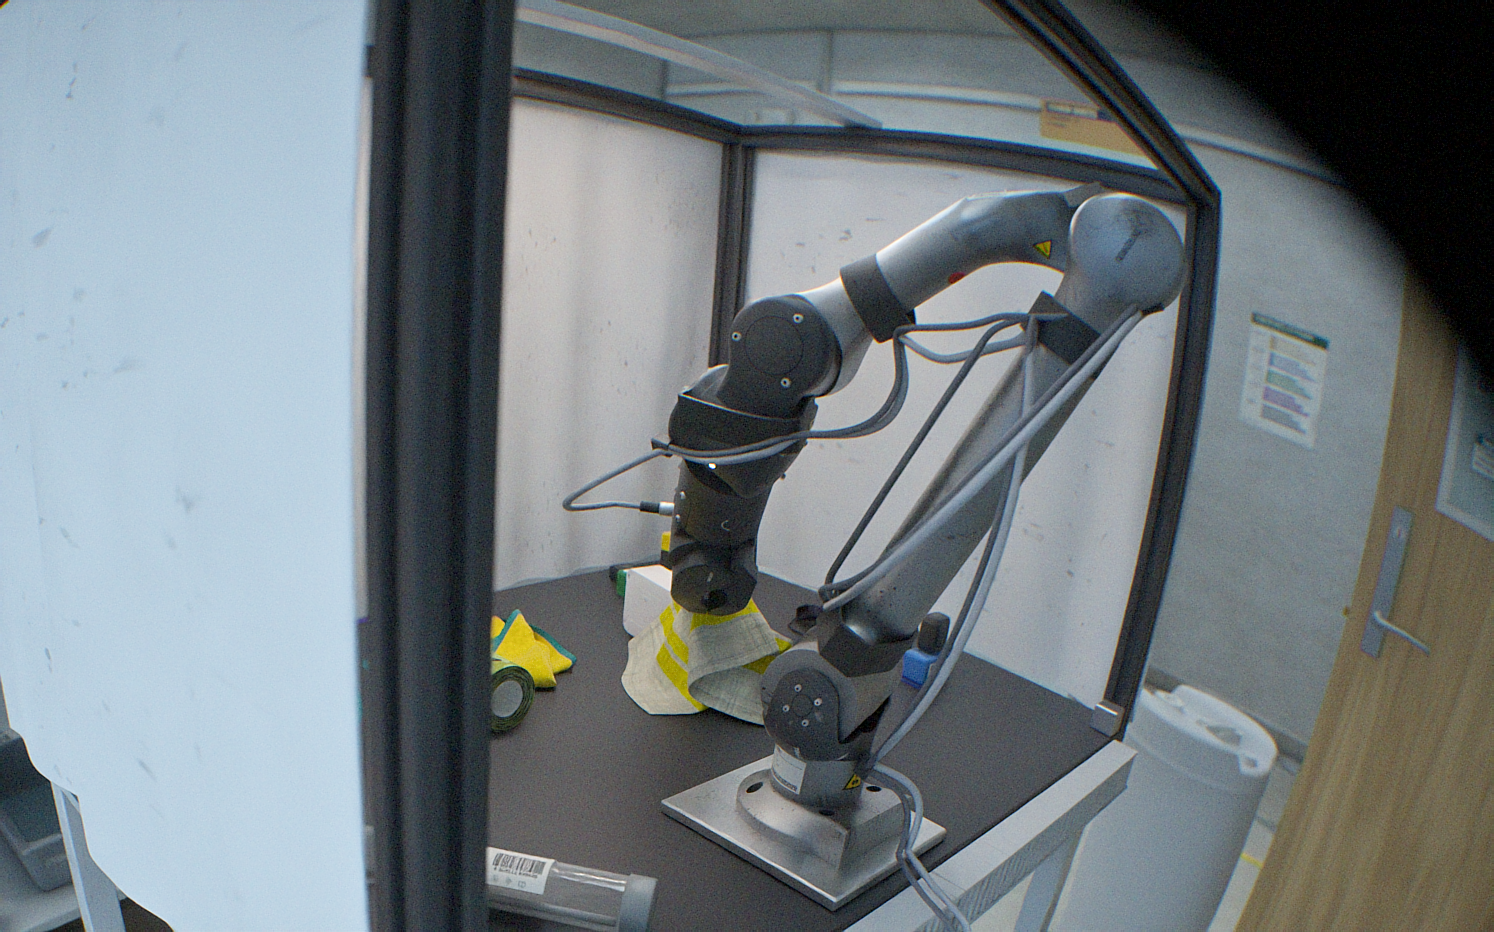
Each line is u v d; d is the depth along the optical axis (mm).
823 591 550
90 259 349
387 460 267
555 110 788
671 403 1132
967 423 918
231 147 225
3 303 480
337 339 223
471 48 190
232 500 297
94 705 514
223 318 262
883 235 881
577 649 943
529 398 999
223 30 203
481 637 301
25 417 519
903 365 481
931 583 535
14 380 509
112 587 450
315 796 322
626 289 982
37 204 364
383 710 316
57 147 328
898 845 622
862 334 483
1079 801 764
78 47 286
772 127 858
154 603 407
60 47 293
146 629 427
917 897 629
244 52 201
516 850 647
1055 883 1010
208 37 210
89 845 621
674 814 684
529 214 858
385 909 365
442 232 217
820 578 1170
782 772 650
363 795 699
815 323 476
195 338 281
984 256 415
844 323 479
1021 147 664
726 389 536
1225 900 2320
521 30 3328
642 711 831
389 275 233
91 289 358
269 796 352
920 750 807
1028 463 466
